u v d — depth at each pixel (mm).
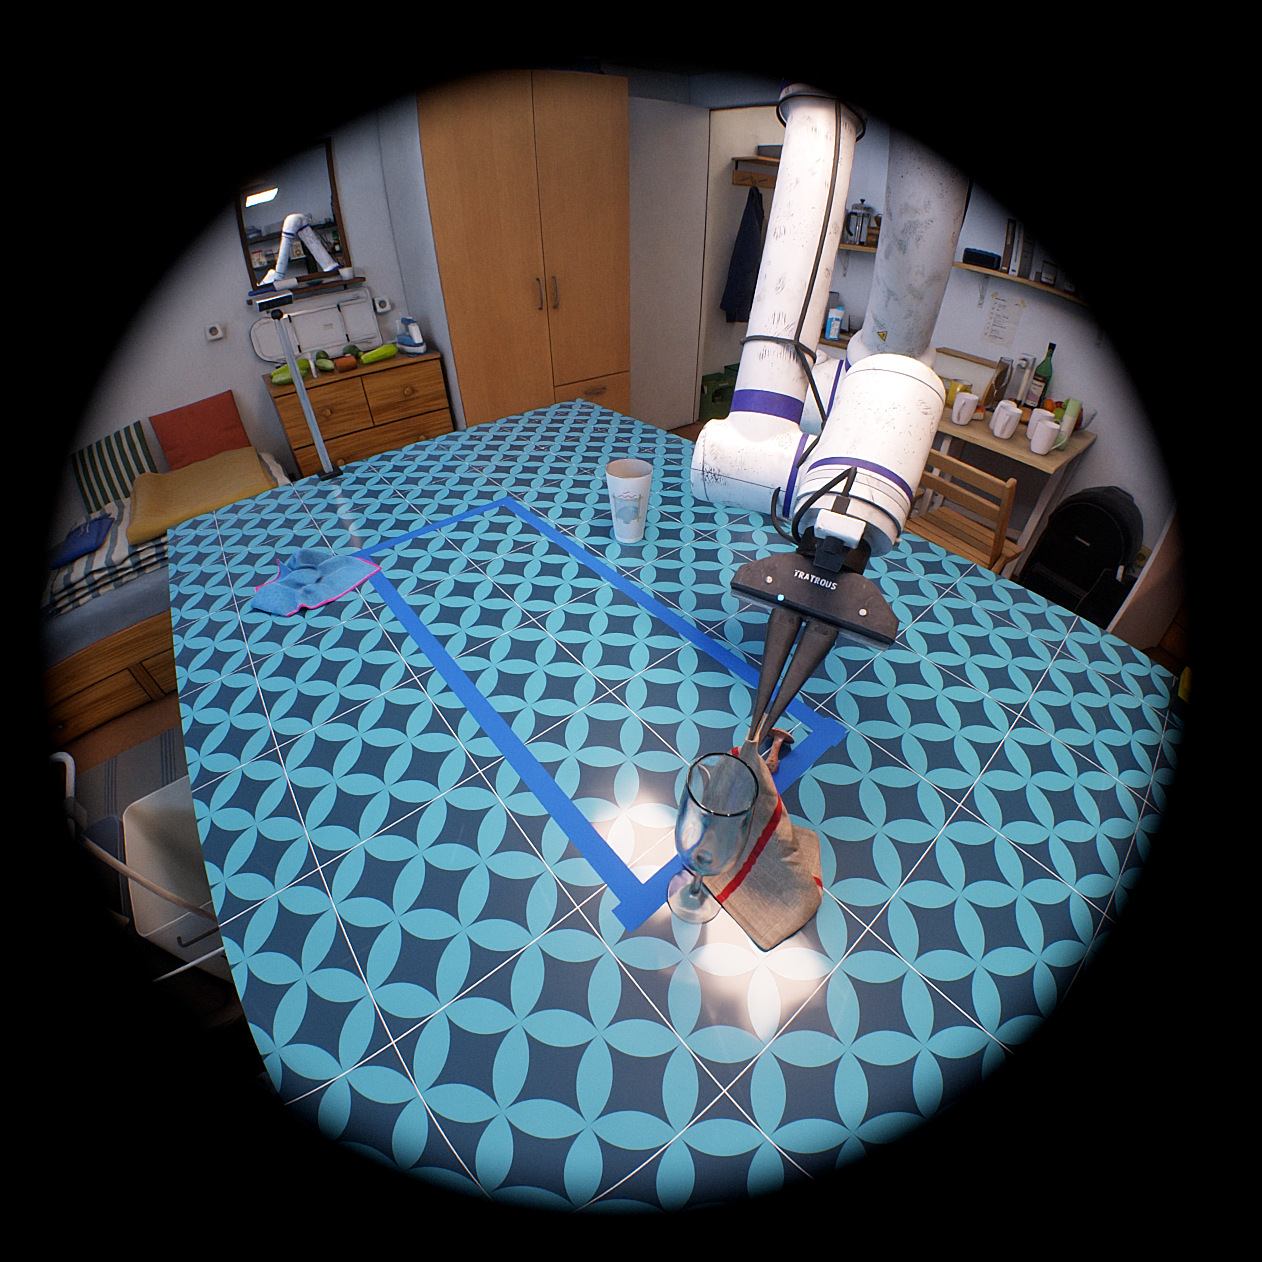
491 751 641
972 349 2085
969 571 919
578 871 524
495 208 1904
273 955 452
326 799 589
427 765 626
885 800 574
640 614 840
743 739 647
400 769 622
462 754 638
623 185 2138
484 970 451
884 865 516
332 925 478
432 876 520
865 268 2304
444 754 638
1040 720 650
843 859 524
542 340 2359
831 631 429
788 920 464
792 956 454
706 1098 371
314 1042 395
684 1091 376
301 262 2013
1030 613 823
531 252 2094
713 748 637
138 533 1517
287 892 502
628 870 524
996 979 418
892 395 415
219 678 744
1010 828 536
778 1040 401
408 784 605
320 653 783
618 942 470
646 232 2738
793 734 651
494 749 643
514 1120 360
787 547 986
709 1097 371
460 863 531
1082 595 1806
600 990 438
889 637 411
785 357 541
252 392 2197
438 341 2239
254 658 777
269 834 552
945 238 599
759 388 557
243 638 815
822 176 482
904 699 689
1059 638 774
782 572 446
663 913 490
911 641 777
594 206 2126
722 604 855
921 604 846
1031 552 2022
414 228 1953
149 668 1705
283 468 2284
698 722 669
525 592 892
